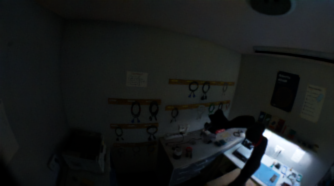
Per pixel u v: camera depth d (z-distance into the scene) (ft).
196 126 4.928
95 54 2.766
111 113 3.255
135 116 3.626
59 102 2.178
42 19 1.026
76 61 2.525
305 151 1.257
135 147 3.833
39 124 1.048
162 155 3.673
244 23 1.772
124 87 3.316
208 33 3.163
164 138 4.109
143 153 4.040
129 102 3.390
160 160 3.865
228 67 5.080
